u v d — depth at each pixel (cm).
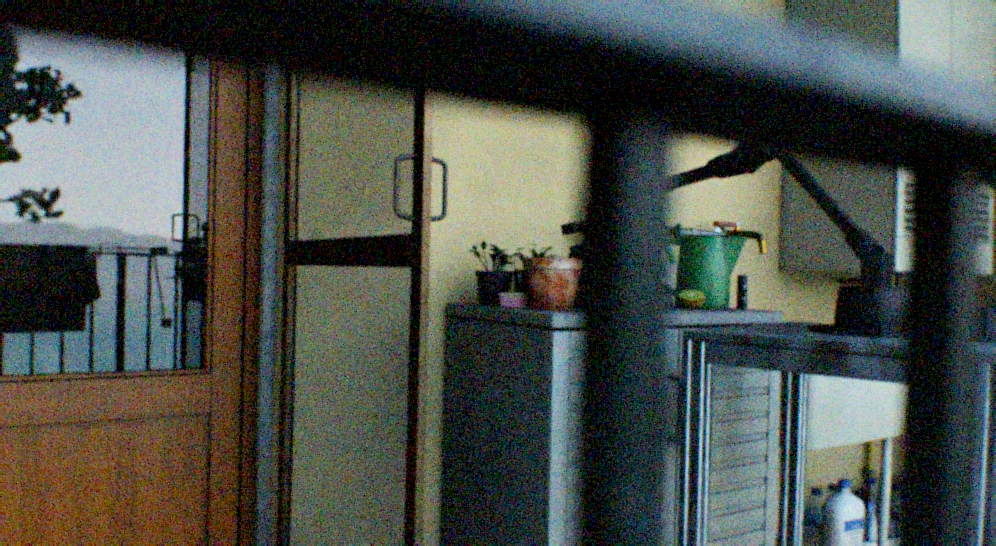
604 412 13.6
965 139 16.8
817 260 233.1
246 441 179.1
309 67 12.2
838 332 128.7
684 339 132.6
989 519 101.5
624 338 13.4
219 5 9.4
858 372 113.6
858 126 15.8
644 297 13.6
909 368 20.0
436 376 181.5
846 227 135.4
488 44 10.7
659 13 11.2
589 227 14.0
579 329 14.2
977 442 102.7
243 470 178.9
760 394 177.0
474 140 185.7
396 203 109.1
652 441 13.7
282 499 161.3
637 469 13.6
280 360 172.3
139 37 10.8
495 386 161.9
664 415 13.9
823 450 259.4
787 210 242.3
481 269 187.4
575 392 14.3
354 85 13.3
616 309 13.4
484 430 165.3
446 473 179.1
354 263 130.6
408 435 112.2
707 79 12.3
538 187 195.9
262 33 10.5
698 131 16.8
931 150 18.4
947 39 225.0
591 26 10.6
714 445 169.3
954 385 19.1
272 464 175.8
